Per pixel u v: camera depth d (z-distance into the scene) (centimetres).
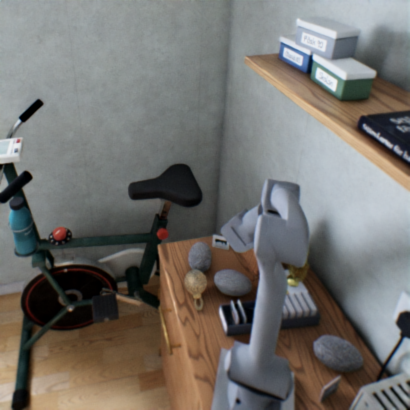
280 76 78.9
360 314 90.6
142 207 184.3
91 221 182.6
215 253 113.2
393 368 81.7
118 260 163.5
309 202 107.5
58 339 170.2
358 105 65.6
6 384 154.1
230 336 90.4
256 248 56.7
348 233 91.9
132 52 149.3
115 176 173.6
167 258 112.2
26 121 154.3
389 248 79.2
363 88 66.4
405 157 49.4
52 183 169.4
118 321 176.8
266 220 57.7
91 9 139.4
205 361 85.5
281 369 69.9
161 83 157.3
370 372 82.2
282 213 62.0
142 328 173.3
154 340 168.1
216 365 84.7
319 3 93.6
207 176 182.8
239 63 146.0
